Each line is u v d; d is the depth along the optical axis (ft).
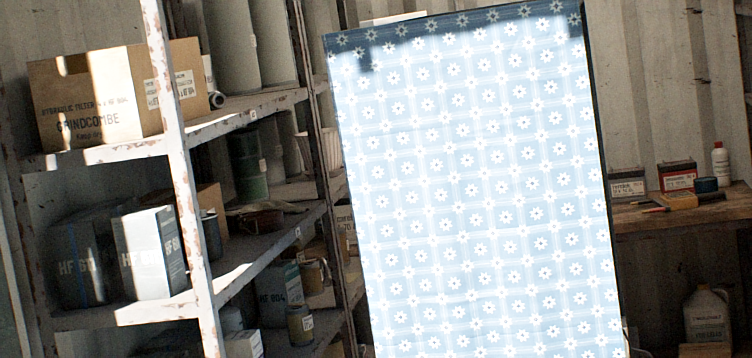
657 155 16.180
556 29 8.545
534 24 8.556
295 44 11.951
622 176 15.598
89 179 9.731
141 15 11.360
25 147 8.769
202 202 10.046
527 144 8.706
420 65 8.778
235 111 9.807
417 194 8.975
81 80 8.346
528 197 8.763
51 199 9.008
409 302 9.125
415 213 9.004
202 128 8.570
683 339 16.539
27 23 9.232
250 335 9.881
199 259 8.181
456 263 8.957
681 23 15.711
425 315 9.120
